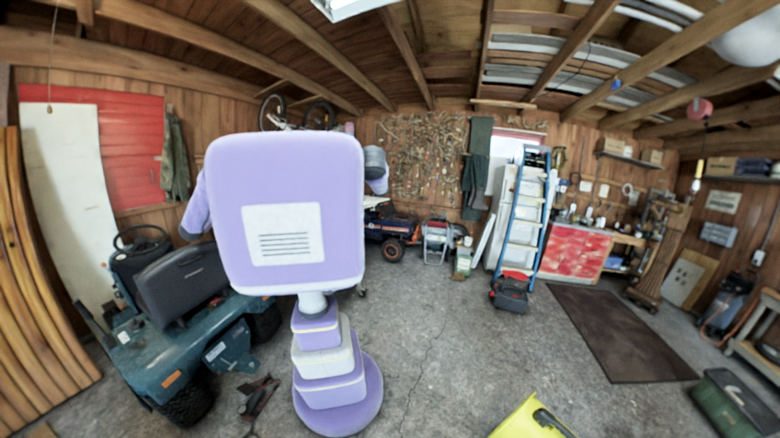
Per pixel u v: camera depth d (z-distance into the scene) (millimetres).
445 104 2645
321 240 407
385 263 2659
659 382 532
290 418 659
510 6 933
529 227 2076
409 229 2600
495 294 1734
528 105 1814
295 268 404
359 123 3172
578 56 898
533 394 565
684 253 1227
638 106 1071
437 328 1478
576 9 706
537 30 1065
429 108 2752
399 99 2647
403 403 844
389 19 867
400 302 1820
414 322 1547
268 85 1809
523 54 1134
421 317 1614
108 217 589
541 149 1685
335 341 626
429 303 1821
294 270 405
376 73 1839
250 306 814
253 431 531
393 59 1541
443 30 1380
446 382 981
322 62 1520
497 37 1017
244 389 622
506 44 1072
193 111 1145
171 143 971
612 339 1057
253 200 326
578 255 1981
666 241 1143
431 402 851
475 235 3066
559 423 384
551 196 1870
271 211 346
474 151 2511
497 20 840
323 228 403
